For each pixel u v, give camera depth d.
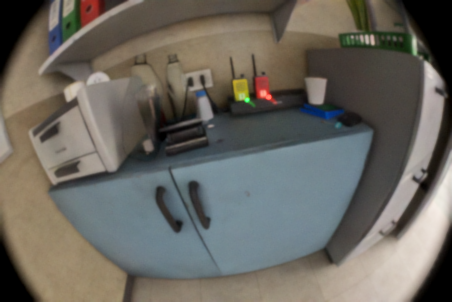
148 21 0.402
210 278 0.756
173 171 0.338
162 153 0.408
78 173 0.340
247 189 0.383
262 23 0.535
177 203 0.388
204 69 0.634
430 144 0.213
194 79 0.608
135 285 0.702
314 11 0.481
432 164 0.525
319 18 0.501
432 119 0.158
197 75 0.601
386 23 0.399
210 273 0.662
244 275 0.746
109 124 0.343
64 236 0.383
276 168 0.360
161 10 0.348
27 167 0.263
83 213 0.396
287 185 0.392
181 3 0.338
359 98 0.384
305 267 0.694
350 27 0.500
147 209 0.393
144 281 0.736
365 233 0.407
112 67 0.559
